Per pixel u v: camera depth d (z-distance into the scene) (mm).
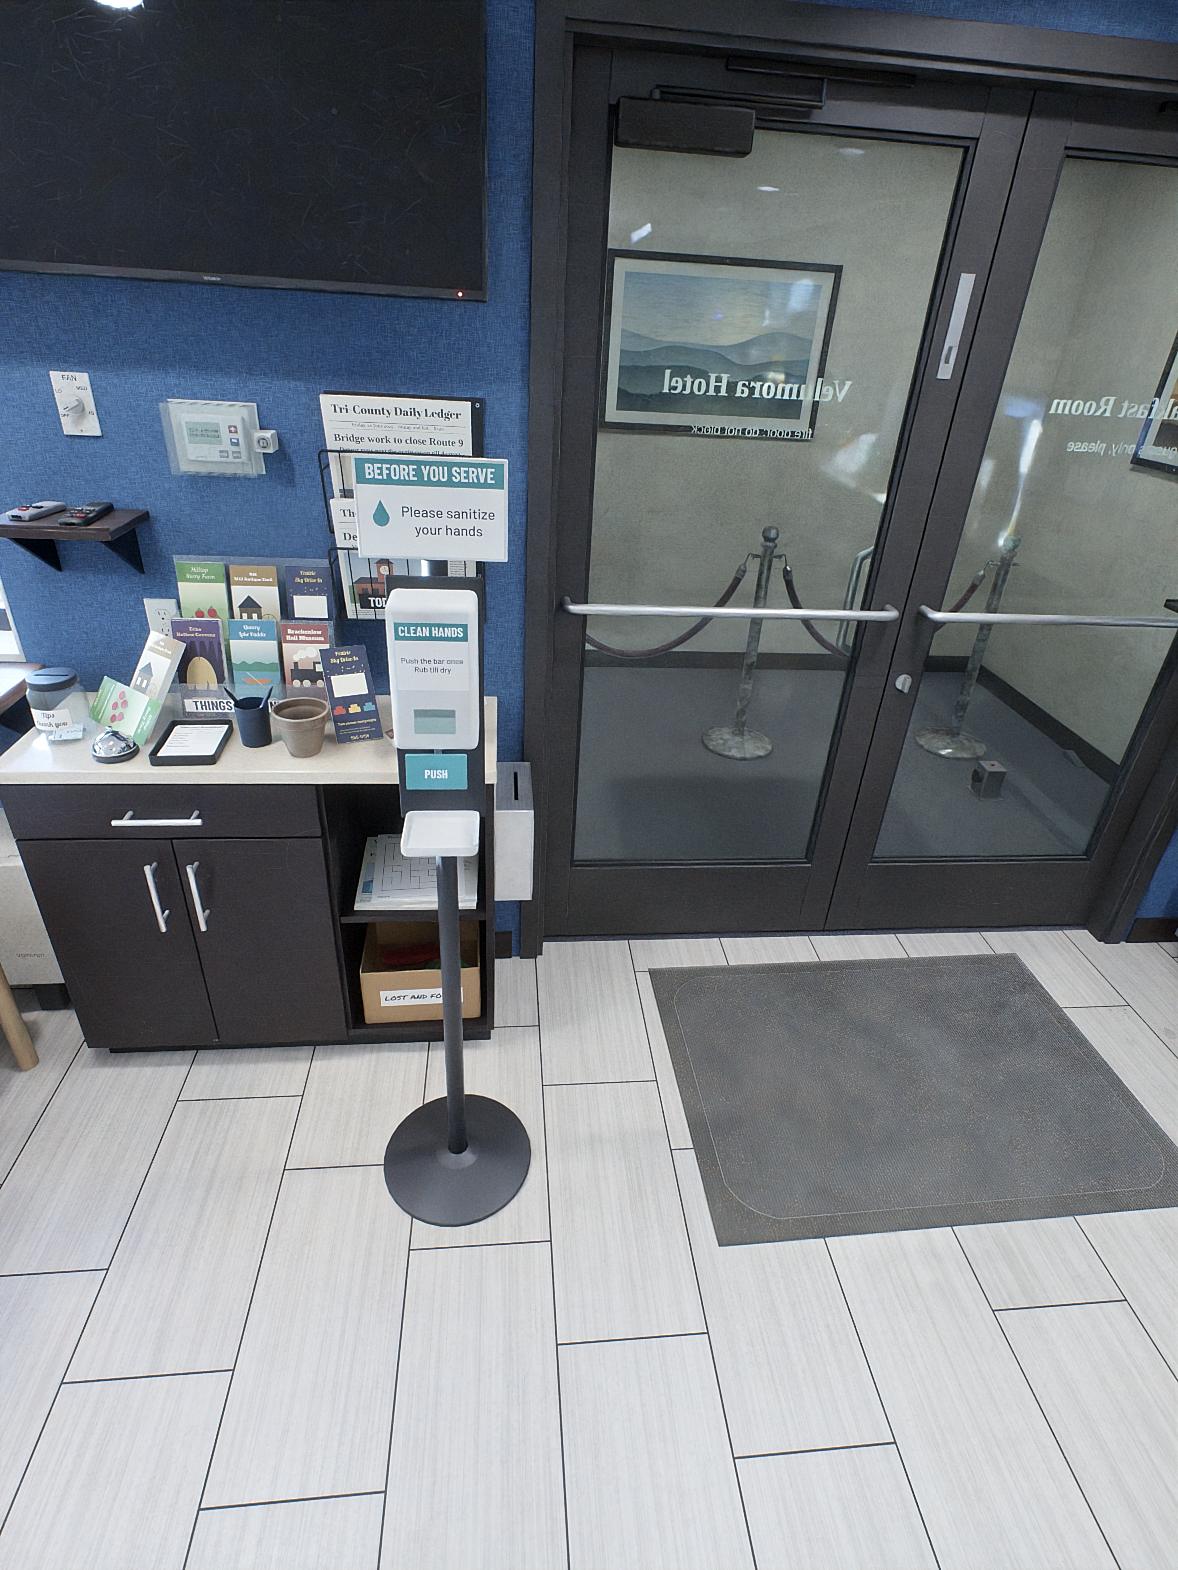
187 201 1386
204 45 1313
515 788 2042
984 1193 1833
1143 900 2570
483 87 1371
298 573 1787
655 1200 1782
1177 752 2333
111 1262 1605
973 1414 1460
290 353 1604
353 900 1918
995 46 1463
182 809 1654
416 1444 1376
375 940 2254
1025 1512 1342
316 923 1829
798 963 2464
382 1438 1381
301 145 1374
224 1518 1279
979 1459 1402
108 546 1626
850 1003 2329
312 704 1707
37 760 1614
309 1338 1507
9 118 1321
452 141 1393
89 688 1899
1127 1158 1933
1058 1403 1483
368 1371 1466
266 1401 1418
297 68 1336
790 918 2564
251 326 1575
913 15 1431
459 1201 1736
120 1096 1936
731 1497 1337
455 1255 1654
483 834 2187
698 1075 2076
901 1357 1535
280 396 1639
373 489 1112
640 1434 1406
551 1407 1433
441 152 1397
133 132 1344
